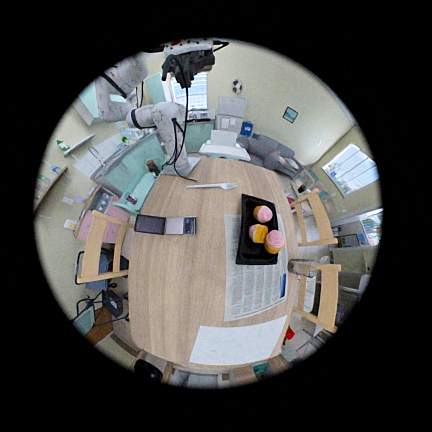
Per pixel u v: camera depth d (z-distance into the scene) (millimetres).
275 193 310
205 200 286
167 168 361
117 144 507
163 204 281
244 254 205
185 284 172
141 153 822
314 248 692
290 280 142
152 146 990
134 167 797
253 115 795
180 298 149
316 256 605
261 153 893
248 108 678
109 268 375
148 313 99
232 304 138
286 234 225
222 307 136
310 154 836
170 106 92
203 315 121
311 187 898
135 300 114
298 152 1055
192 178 334
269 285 153
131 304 100
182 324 98
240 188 311
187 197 292
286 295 116
